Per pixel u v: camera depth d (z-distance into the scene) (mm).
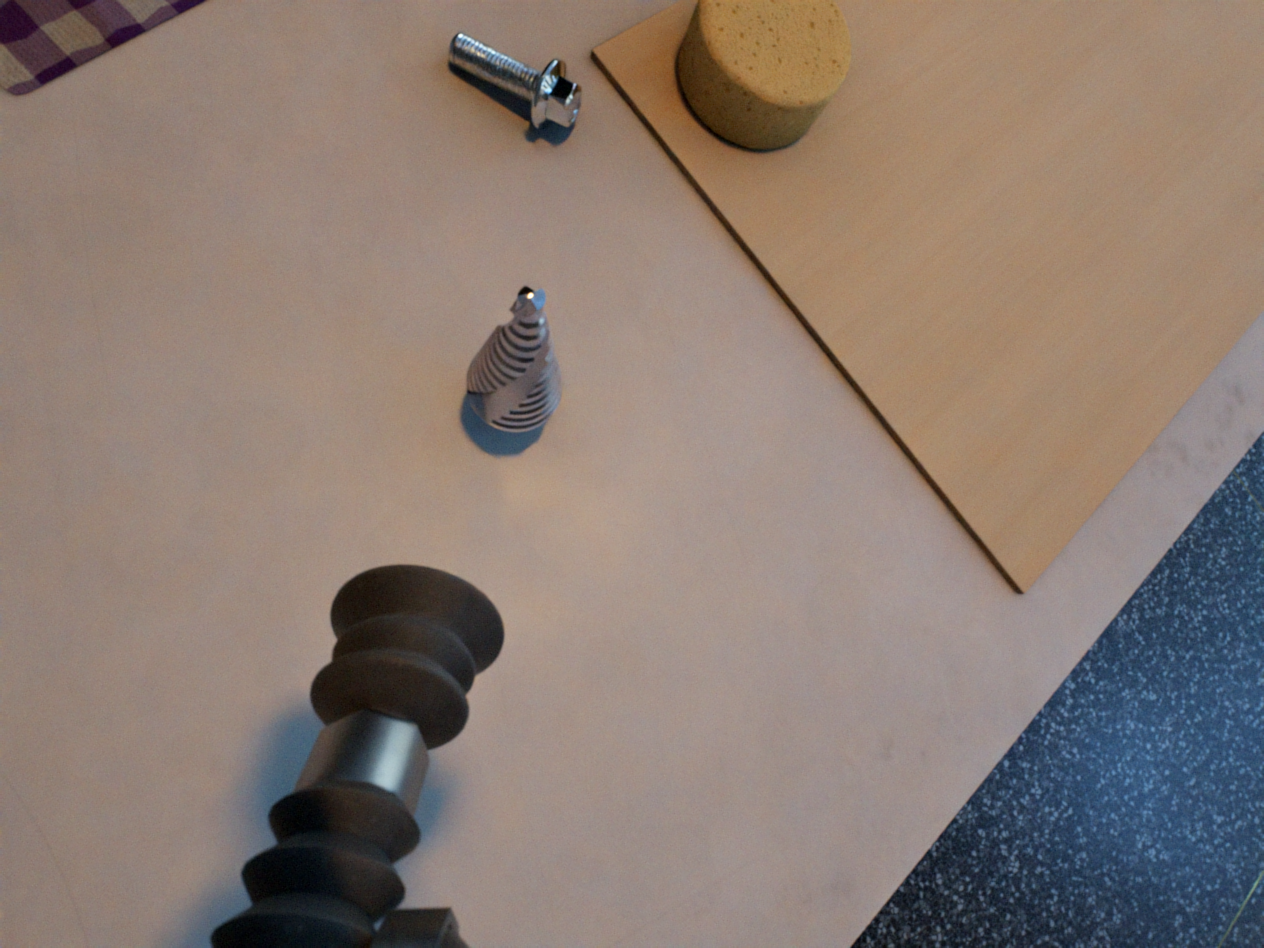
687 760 227
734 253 265
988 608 267
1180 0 357
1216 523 1342
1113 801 1171
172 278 211
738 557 244
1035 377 288
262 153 225
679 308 255
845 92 288
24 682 184
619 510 235
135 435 201
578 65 262
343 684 77
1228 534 1345
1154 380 305
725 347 257
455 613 87
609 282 249
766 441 255
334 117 233
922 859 1063
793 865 230
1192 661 1267
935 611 261
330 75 236
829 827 235
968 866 1081
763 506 250
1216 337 320
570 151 254
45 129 209
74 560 192
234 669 198
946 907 1059
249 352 213
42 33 213
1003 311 290
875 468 265
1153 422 301
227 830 190
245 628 200
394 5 246
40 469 194
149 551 197
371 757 71
